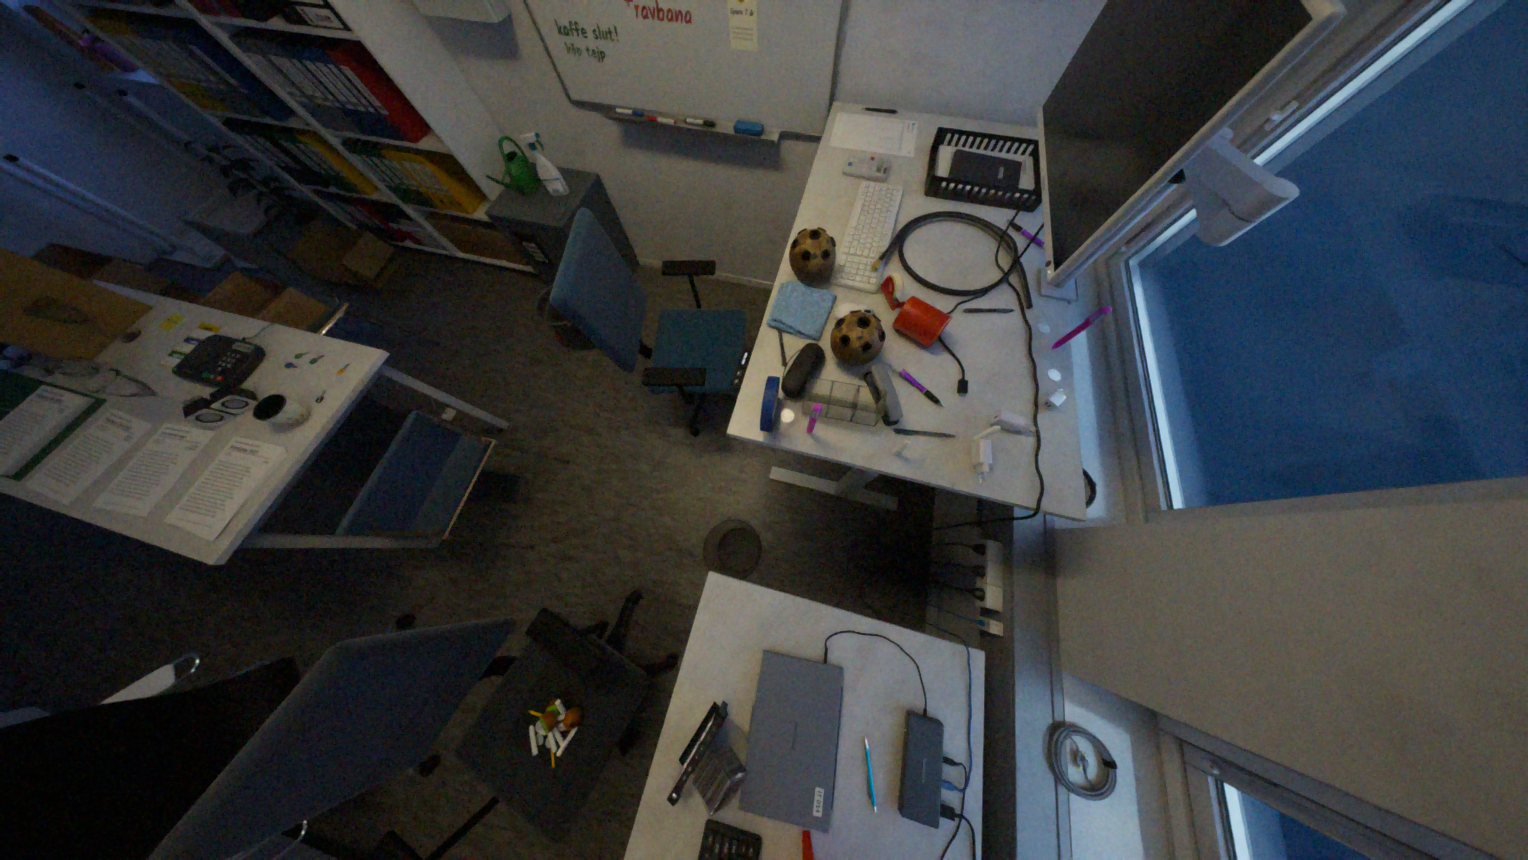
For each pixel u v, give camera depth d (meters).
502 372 2.076
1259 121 0.898
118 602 1.625
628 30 1.233
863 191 1.026
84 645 1.560
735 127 1.381
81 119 2.147
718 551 1.667
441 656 0.863
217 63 1.470
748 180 1.646
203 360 1.210
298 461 1.115
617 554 1.676
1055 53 1.036
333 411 1.172
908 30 1.069
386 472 1.031
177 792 0.838
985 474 0.688
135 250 2.405
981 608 1.044
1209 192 0.549
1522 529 0.366
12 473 1.098
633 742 1.368
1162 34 0.466
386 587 1.634
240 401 1.153
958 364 0.819
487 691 1.474
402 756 0.880
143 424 1.161
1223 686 0.564
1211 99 0.376
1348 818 0.548
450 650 0.880
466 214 1.956
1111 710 0.827
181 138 2.234
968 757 0.806
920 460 0.731
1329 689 0.462
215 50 1.458
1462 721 0.373
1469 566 0.389
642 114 1.457
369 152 1.705
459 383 2.051
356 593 1.626
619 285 1.306
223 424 1.159
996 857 0.783
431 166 1.719
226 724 0.962
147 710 0.870
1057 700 0.836
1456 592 0.393
